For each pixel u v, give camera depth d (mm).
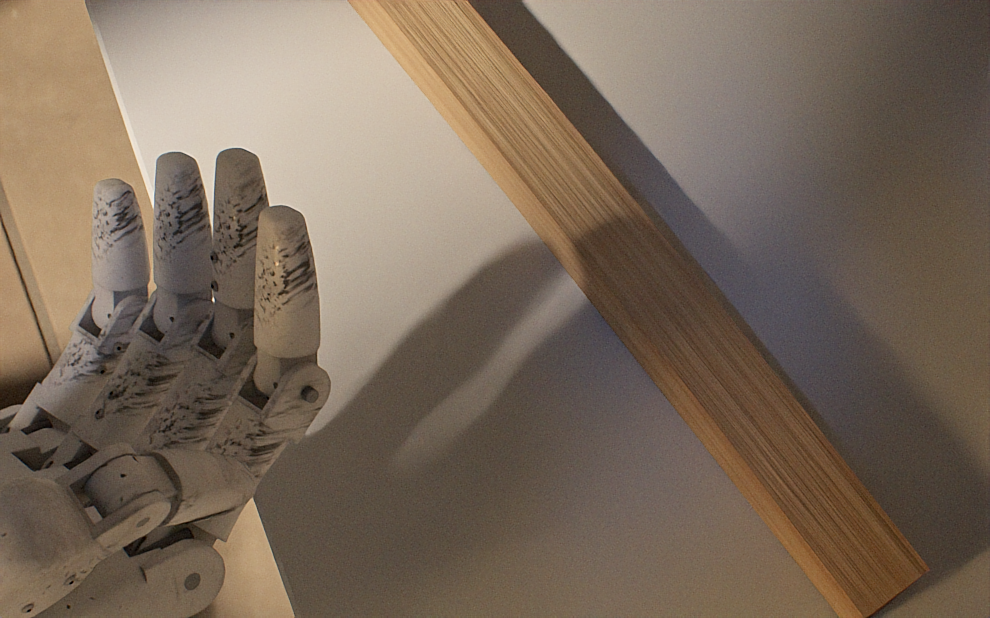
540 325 505
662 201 516
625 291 491
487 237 512
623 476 492
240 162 394
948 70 529
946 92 527
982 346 504
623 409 498
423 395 499
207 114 523
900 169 519
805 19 533
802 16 534
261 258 387
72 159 1301
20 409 437
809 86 527
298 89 526
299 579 484
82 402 434
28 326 1263
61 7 1337
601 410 498
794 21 533
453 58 511
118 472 347
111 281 431
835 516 473
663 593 483
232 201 396
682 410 494
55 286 1272
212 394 407
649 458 494
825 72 528
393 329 504
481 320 505
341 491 491
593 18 533
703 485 492
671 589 483
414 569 485
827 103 525
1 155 1301
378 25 524
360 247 511
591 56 529
